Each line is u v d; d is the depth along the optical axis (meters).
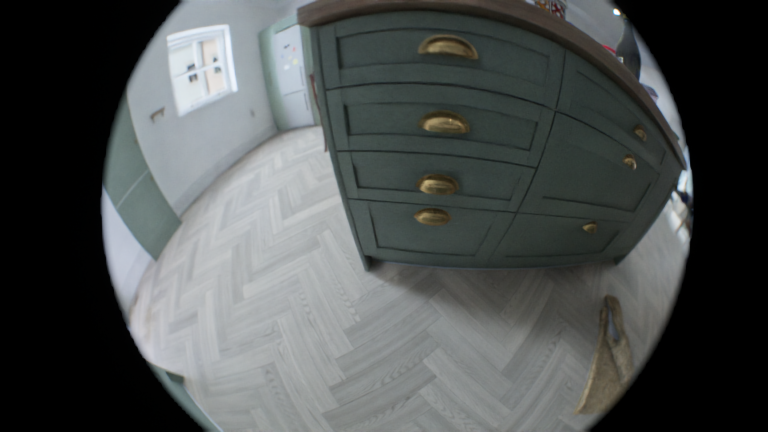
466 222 0.475
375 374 0.439
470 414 0.280
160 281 0.439
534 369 0.350
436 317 0.607
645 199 0.220
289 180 1.396
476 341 0.509
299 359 0.449
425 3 0.150
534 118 0.258
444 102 0.285
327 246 0.883
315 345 0.507
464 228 0.503
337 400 0.344
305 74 2.032
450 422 0.268
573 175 0.313
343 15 0.180
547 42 0.148
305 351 0.480
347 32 0.211
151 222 0.526
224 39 0.972
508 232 0.476
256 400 0.243
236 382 0.269
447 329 0.564
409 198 0.450
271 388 0.316
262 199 1.210
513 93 0.241
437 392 0.375
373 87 0.284
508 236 0.487
